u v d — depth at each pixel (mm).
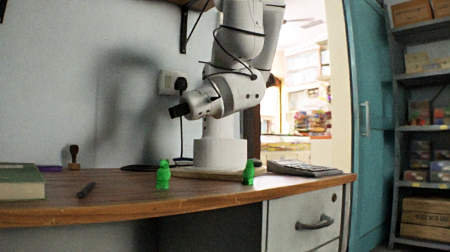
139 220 825
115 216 318
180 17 981
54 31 711
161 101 928
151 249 843
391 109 2182
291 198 550
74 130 749
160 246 840
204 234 646
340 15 1810
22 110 657
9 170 379
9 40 629
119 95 838
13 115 641
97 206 306
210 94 464
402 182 1837
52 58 710
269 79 887
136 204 336
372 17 2053
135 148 866
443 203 1589
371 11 2054
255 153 1096
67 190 385
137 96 876
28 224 254
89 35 778
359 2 1903
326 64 6151
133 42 869
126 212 327
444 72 1596
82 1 760
